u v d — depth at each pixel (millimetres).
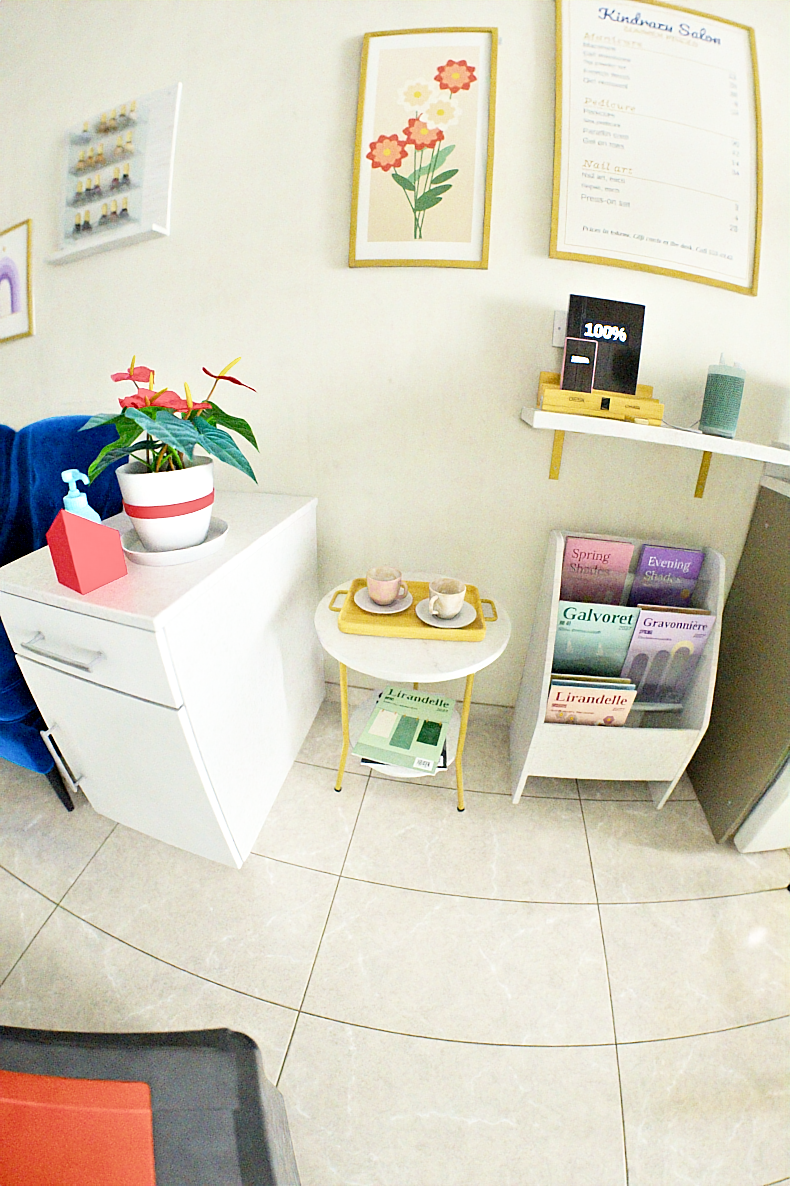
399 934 690
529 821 963
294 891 760
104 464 539
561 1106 369
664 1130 294
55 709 641
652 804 985
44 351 1066
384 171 784
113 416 550
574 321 810
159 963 554
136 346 1027
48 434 1010
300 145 784
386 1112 373
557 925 702
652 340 851
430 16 613
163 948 584
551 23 584
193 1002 502
